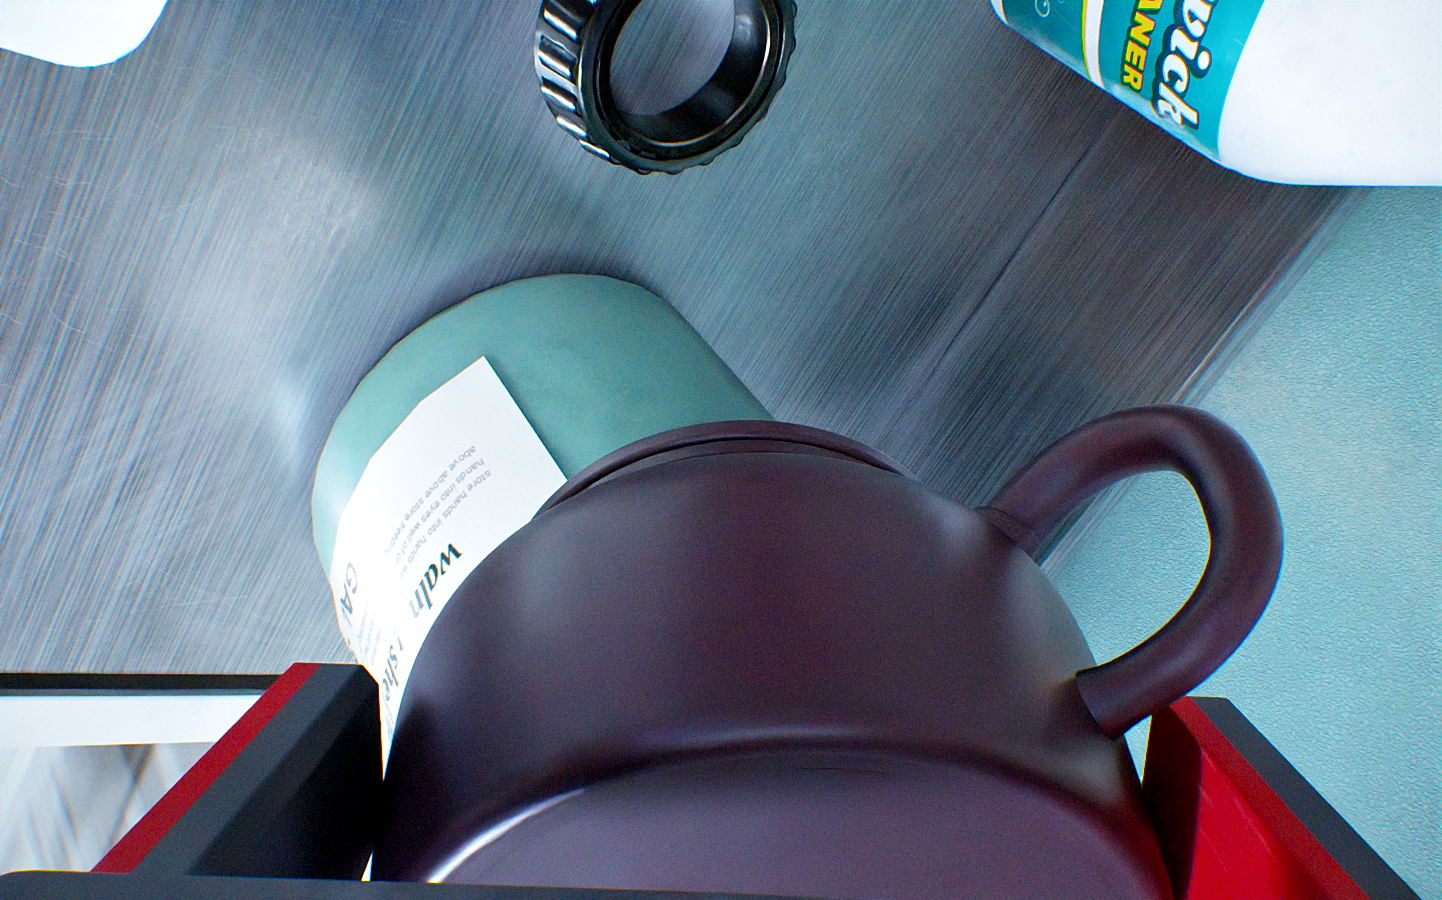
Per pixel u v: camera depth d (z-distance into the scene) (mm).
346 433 363
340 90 317
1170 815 136
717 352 440
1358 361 411
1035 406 470
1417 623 390
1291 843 108
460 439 331
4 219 297
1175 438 141
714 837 114
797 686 110
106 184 303
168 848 101
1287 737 413
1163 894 123
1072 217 469
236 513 381
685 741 108
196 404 352
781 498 129
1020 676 120
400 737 134
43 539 354
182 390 347
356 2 306
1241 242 423
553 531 134
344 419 365
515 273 377
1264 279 416
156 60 292
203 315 336
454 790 116
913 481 140
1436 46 287
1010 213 471
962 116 428
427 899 76
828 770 110
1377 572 400
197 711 424
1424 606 390
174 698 416
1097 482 149
